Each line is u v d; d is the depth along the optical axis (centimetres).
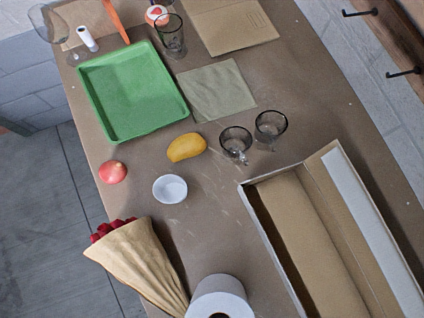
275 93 87.4
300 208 79.3
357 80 84.2
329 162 55.5
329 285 74.7
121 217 79.7
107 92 87.7
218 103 86.3
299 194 80.1
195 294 60.5
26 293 159.3
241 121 85.5
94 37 92.2
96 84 88.4
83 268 162.4
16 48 111.6
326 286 74.6
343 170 55.3
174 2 95.5
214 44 89.7
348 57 83.3
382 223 52.9
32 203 171.1
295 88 87.7
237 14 91.9
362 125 84.8
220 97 86.7
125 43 92.0
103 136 85.0
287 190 80.4
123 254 64.2
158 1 91.1
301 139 84.1
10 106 146.4
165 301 67.5
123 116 85.9
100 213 169.4
